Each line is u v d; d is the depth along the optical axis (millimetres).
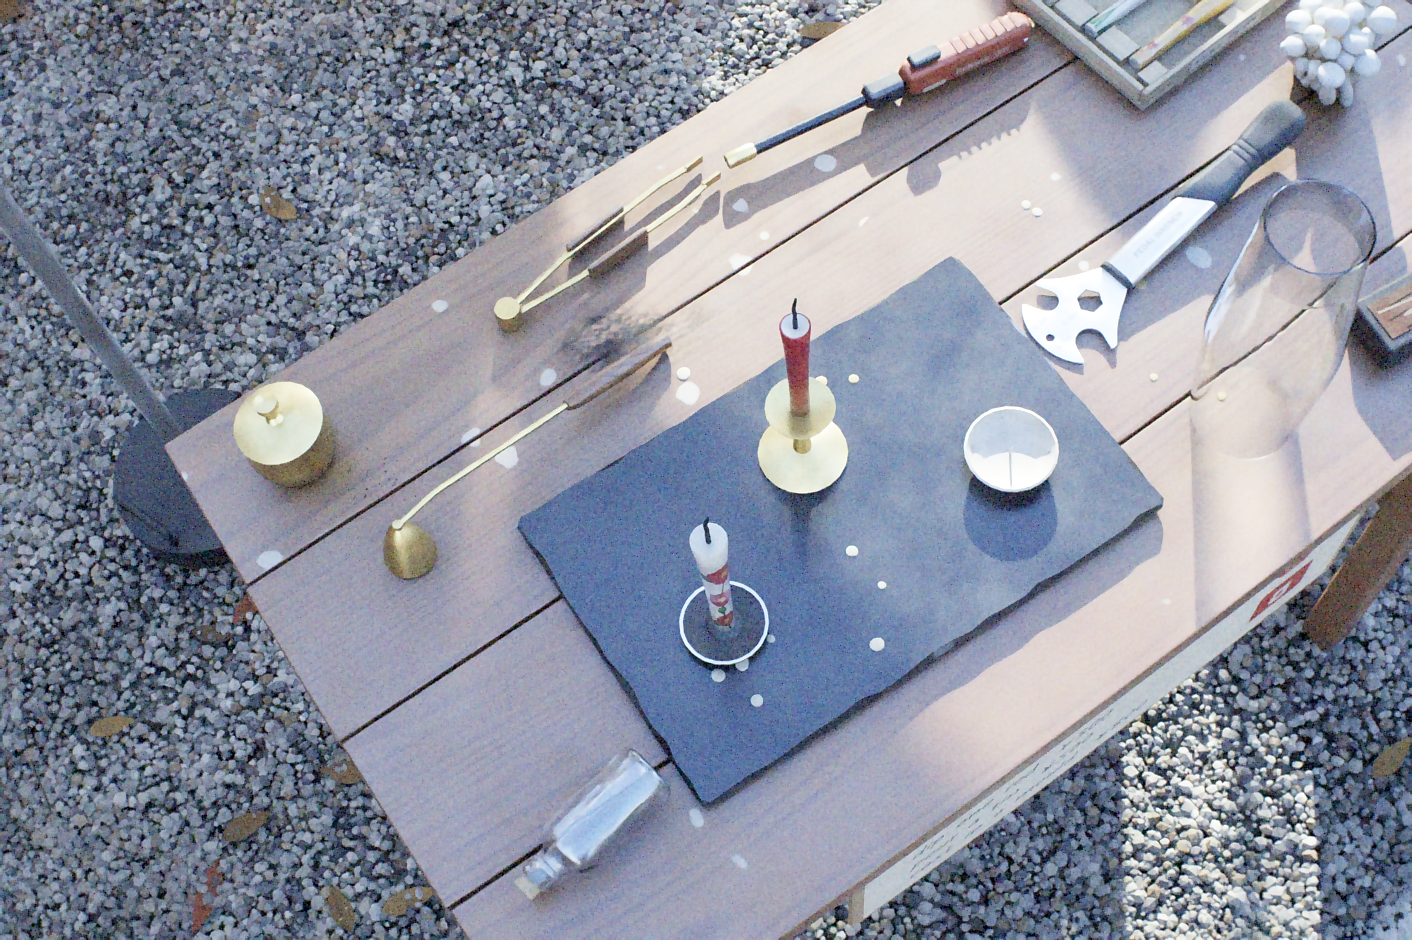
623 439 1117
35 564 1989
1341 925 1695
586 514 1084
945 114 1209
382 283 2116
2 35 2383
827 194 1187
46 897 1808
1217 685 1821
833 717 1013
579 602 1058
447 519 1103
